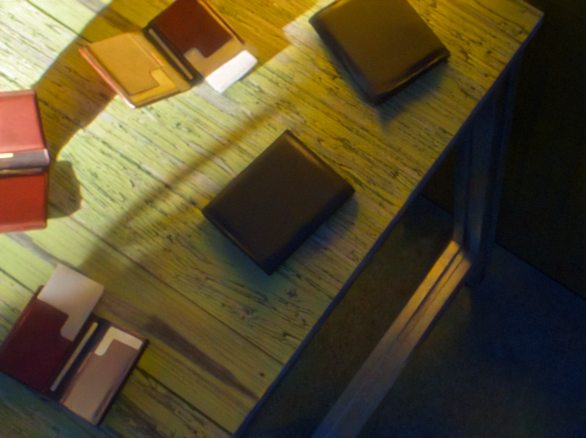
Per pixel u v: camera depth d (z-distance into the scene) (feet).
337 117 2.975
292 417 5.591
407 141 2.953
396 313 5.751
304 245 2.867
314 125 2.968
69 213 2.897
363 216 2.890
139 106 2.870
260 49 3.038
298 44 3.042
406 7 3.024
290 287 2.833
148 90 2.912
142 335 2.797
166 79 2.964
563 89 3.737
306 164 2.883
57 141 2.958
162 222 2.888
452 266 5.098
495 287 5.791
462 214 4.644
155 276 2.844
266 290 2.831
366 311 5.755
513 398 5.614
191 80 3.004
